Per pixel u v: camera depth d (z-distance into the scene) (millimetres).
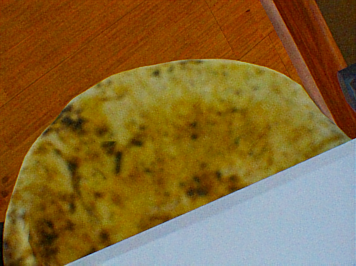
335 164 70
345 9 1396
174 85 130
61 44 1255
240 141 129
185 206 128
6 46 1201
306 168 73
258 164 127
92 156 130
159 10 1363
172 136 131
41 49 1235
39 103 1232
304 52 1520
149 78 131
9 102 1203
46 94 1239
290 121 128
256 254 62
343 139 126
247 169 127
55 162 126
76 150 129
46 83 1239
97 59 1292
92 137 131
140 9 1341
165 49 1369
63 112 132
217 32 1434
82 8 1277
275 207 68
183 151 130
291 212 66
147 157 131
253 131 128
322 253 58
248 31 1476
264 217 67
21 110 1214
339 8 1405
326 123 128
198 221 72
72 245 122
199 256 66
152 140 131
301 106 129
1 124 1195
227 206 72
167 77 131
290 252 60
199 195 128
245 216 69
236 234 67
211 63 131
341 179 67
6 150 1199
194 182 129
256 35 1487
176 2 1384
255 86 129
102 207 127
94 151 130
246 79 129
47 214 121
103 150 131
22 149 1214
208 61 131
